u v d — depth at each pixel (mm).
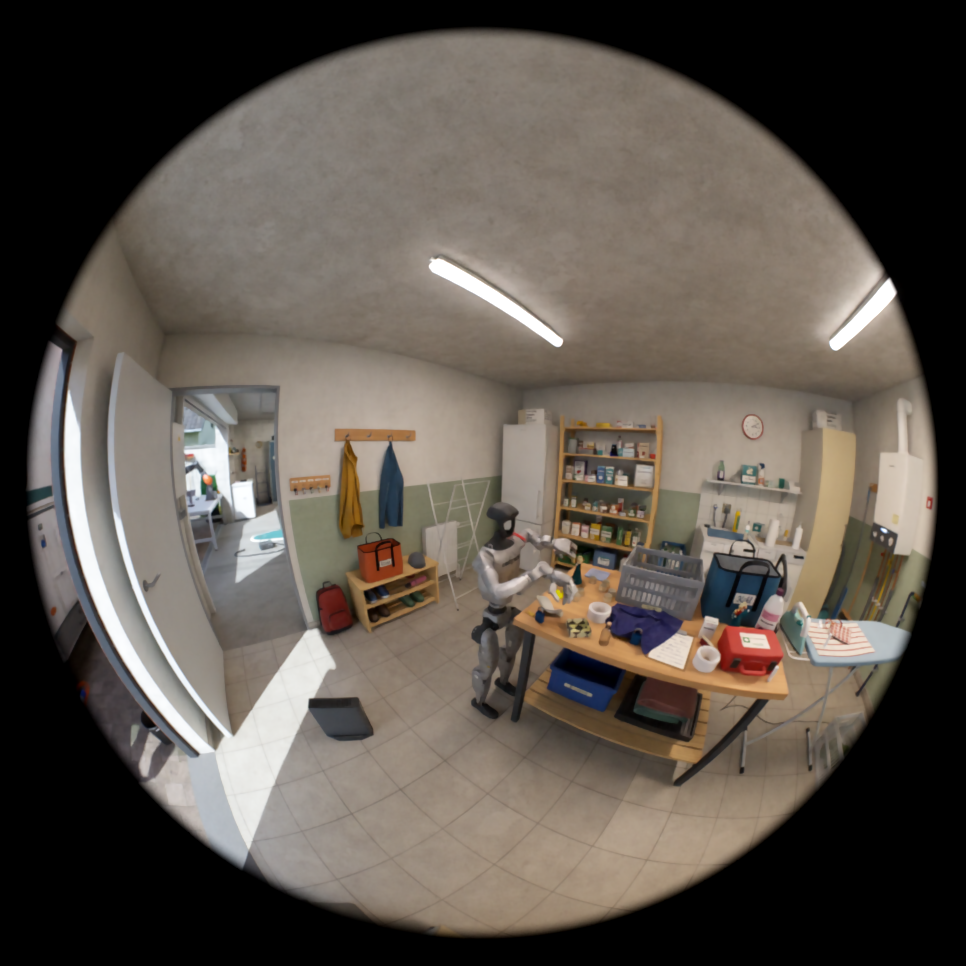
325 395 1744
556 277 991
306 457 1701
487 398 3161
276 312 1042
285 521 1606
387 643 1769
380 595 2030
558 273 955
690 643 664
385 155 285
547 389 3446
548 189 451
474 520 3224
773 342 809
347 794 486
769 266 330
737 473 1905
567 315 1381
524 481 3043
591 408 3054
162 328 553
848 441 608
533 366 2545
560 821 414
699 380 2051
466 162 355
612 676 1154
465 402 2892
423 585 2315
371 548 2058
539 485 2910
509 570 1110
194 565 1334
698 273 637
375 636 1831
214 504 2950
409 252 811
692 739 551
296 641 1538
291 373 1502
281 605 1950
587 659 1269
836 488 763
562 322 1489
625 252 693
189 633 659
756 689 319
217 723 443
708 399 2050
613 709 932
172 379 783
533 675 1495
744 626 630
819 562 877
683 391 2241
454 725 1073
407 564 2297
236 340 1107
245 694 837
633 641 753
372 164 309
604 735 778
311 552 1777
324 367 1692
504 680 1401
